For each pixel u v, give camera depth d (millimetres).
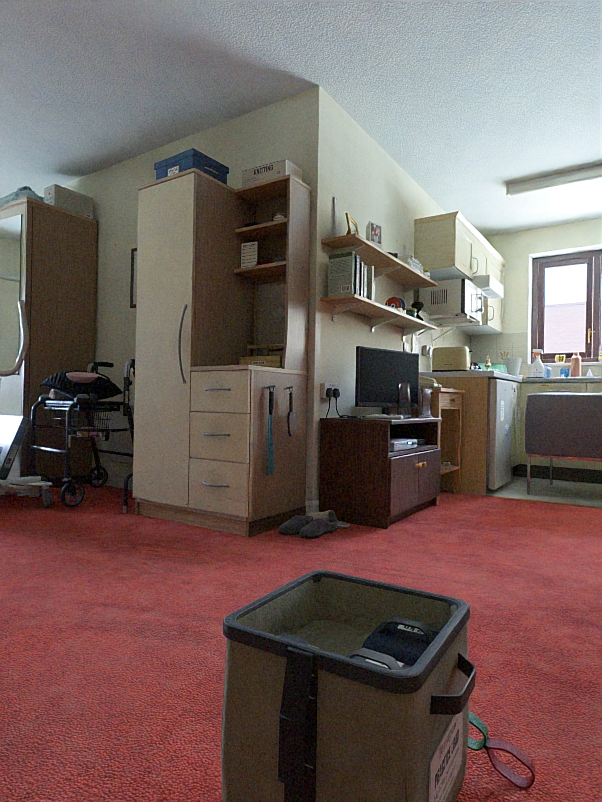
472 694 1121
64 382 3136
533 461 4433
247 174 2812
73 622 1447
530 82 2749
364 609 950
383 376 3034
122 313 3719
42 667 1201
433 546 2294
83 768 875
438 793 695
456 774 775
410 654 780
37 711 1032
